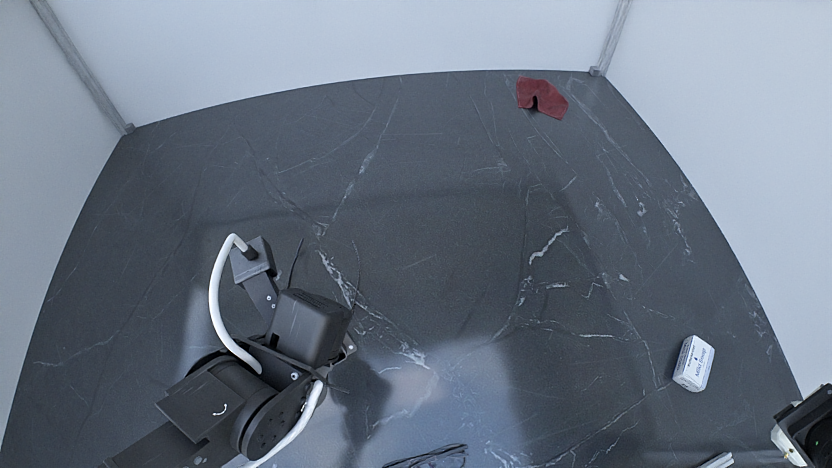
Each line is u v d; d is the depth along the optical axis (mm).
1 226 457
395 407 480
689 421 427
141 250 644
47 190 599
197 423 166
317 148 806
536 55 980
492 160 772
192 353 518
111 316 549
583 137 826
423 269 615
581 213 682
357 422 466
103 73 736
